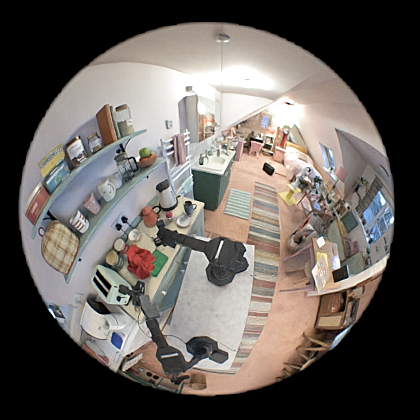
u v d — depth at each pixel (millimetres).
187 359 186
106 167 442
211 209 2059
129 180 556
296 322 595
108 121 238
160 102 556
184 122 976
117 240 603
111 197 440
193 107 837
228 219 1959
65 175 160
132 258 608
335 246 689
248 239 1684
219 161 1799
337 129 530
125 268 577
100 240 494
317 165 2640
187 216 893
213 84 905
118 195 467
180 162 1032
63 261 126
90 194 350
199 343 286
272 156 4109
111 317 226
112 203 428
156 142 765
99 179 420
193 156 1471
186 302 514
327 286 423
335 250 649
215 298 537
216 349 261
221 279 569
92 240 426
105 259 533
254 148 3776
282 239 1643
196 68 401
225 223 1903
